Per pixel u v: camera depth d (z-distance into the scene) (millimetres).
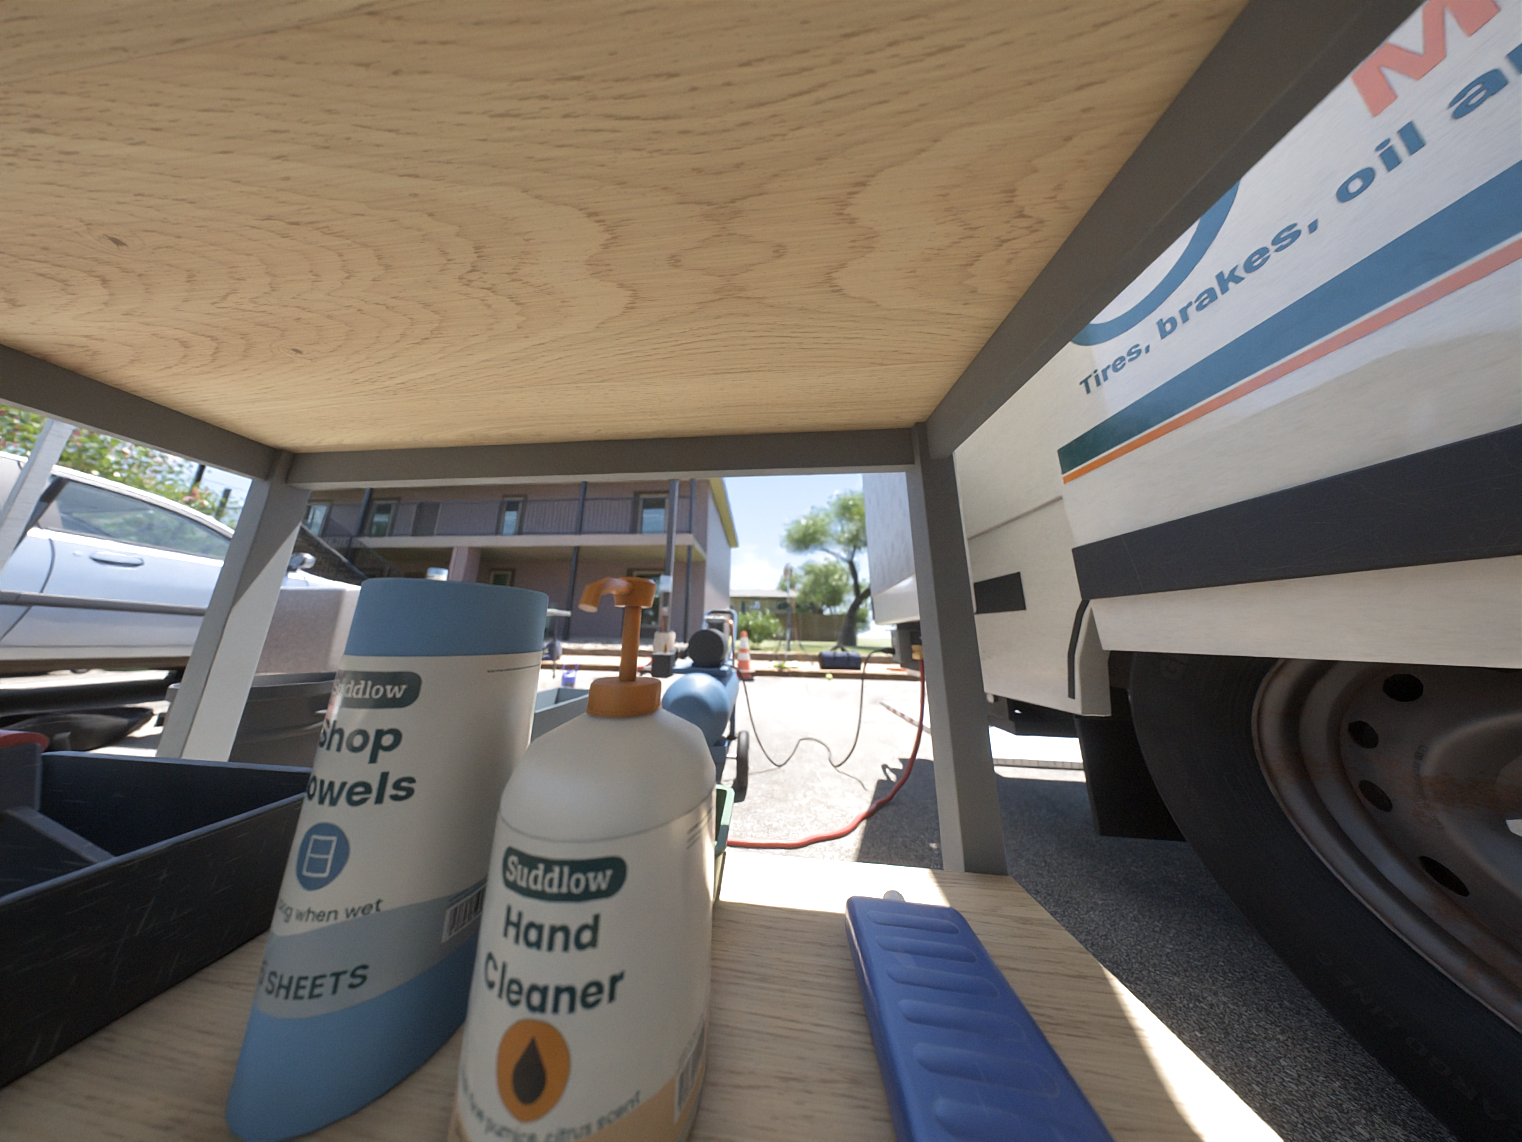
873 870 327
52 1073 171
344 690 189
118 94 180
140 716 1424
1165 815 608
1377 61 290
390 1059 167
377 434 492
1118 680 844
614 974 135
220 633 477
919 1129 137
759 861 338
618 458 485
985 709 357
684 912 157
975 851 332
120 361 364
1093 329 543
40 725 1170
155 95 180
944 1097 146
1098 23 151
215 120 188
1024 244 237
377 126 189
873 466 444
